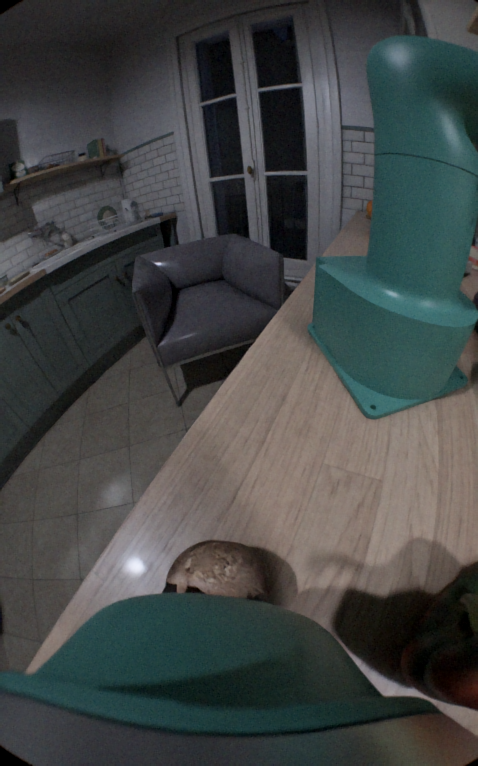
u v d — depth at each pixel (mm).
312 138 1017
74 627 72
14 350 973
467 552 87
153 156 1404
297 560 109
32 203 1044
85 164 1162
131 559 111
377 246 143
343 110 787
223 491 142
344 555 107
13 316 914
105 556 110
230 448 165
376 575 95
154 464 1131
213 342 1203
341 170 1069
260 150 1191
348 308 170
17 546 735
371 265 158
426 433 154
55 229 1128
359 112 759
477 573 58
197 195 1593
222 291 1311
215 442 169
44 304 1081
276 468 151
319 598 92
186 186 1525
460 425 153
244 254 1215
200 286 1389
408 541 104
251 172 1273
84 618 78
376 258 149
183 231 1849
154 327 1044
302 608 89
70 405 1466
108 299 1503
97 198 1519
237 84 845
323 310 212
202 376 1563
